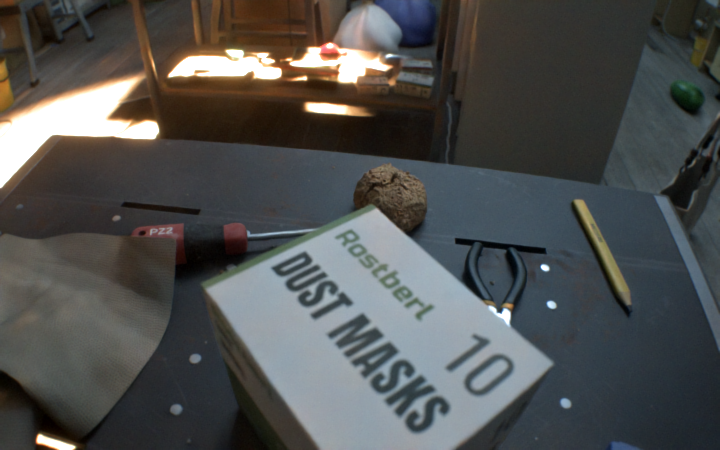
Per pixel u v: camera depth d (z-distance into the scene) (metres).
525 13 1.391
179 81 1.809
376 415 0.193
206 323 0.384
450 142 2.016
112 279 0.407
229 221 0.472
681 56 3.125
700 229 1.662
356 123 2.106
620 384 0.343
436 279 0.247
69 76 2.533
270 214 0.480
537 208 0.496
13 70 2.655
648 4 1.282
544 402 0.335
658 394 0.334
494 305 0.384
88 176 0.525
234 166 0.538
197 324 0.383
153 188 0.508
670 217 0.490
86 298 0.383
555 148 1.672
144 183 0.515
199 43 2.130
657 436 0.309
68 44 2.927
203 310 0.393
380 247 0.263
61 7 2.971
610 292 0.412
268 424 0.252
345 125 2.092
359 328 0.225
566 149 1.666
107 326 0.364
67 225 0.464
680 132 2.222
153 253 0.394
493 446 0.249
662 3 3.510
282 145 1.972
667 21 3.437
